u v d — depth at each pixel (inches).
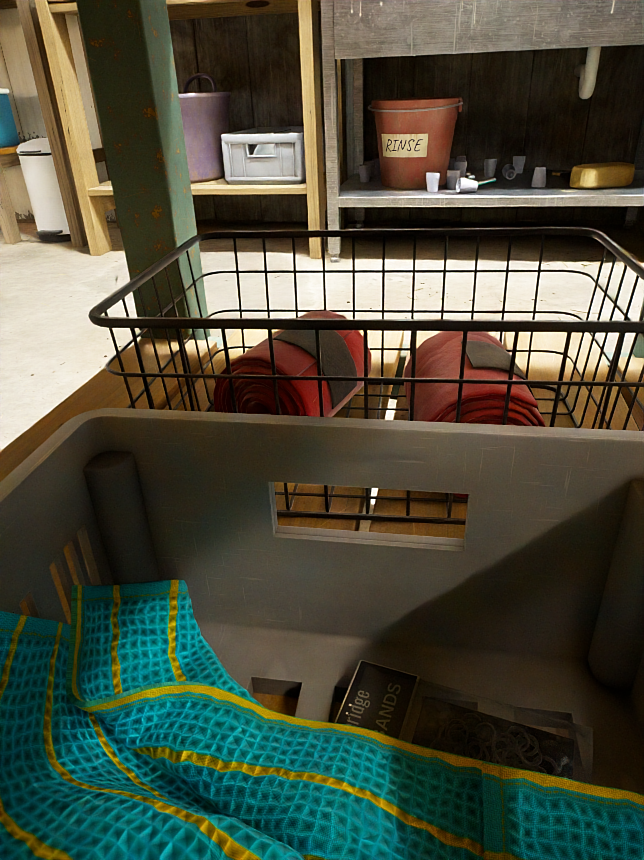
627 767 10.27
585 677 11.82
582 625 11.61
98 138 99.43
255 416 10.80
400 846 8.40
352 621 12.53
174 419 10.83
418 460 10.41
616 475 9.95
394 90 88.03
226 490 11.39
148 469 11.44
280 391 18.40
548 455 9.97
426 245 84.38
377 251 82.42
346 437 10.41
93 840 7.88
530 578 11.26
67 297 69.02
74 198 88.38
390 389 25.02
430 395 17.27
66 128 78.19
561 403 22.68
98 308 15.36
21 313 64.56
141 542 11.86
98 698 10.90
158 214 27.30
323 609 12.49
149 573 12.27
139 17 23.66
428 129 73.64
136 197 27.11
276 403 15.28
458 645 12.38
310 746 9.95
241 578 12.43
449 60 84.98
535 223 93.66
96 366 51.35
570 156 87.79
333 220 75.32
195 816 8.15
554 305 60.65
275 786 9.19
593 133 85.88
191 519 11.87
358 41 65.16
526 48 62.63
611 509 10.27
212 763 9.77
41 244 93.93
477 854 8.60
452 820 8.97
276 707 12.04
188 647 12.43
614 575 10.58
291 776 9.33
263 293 67.66
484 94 86.12
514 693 11.58
